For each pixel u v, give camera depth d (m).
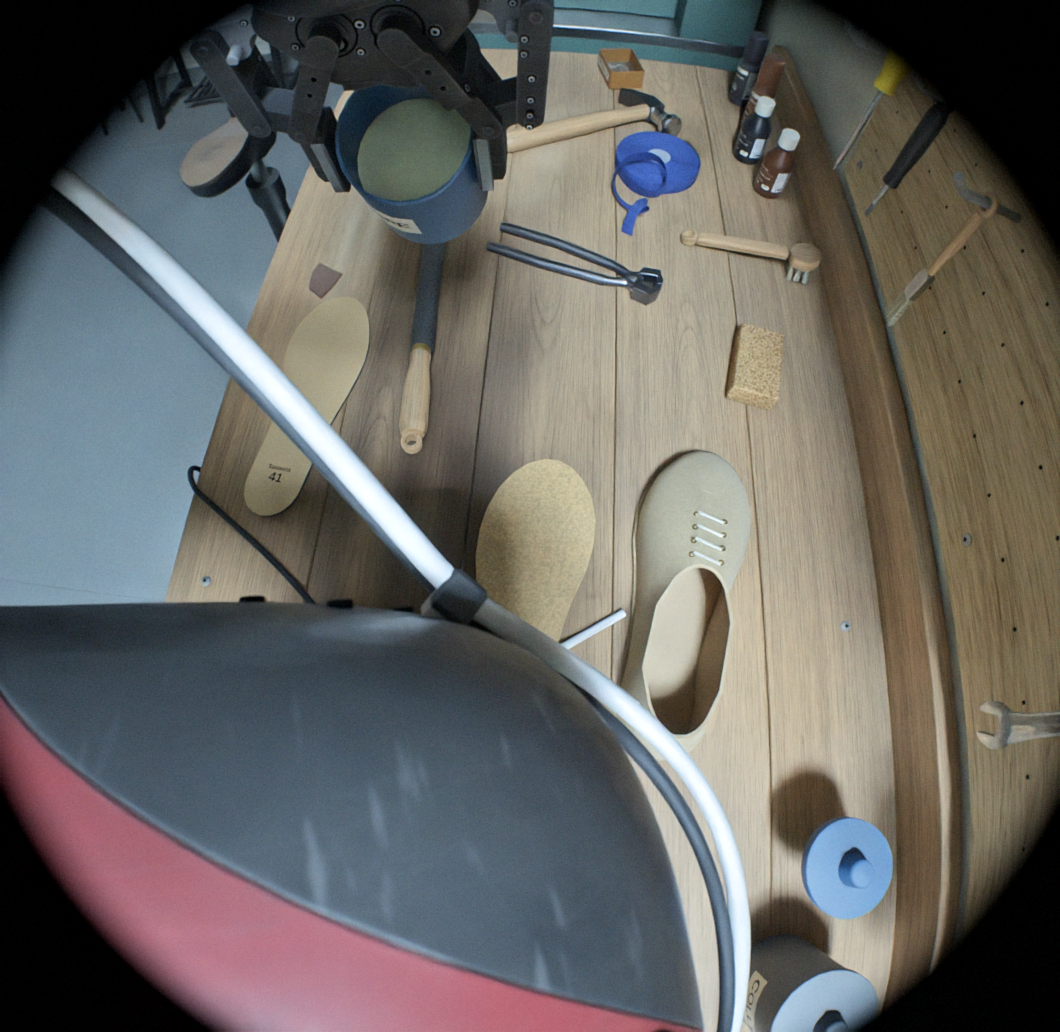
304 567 0.468
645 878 0.081
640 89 0.723
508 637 0.141
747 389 0.515
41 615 0.078
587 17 0.805
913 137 0.359
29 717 0.058
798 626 0.460
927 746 0.381
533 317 0.566
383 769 0.068
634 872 0.079
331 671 0.079
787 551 0.483
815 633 0.458
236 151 0.734
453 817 0.067
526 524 0.477
